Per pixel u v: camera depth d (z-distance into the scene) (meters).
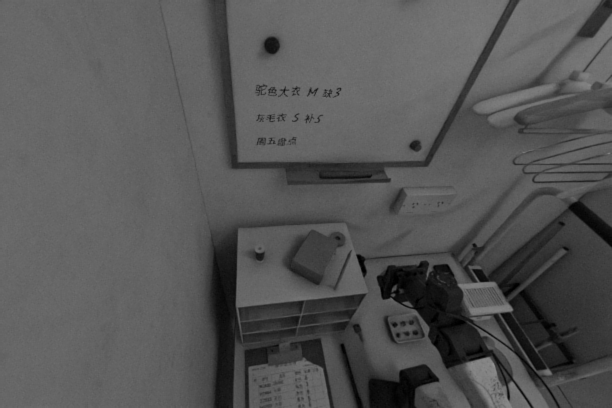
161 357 0.365
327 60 0.479
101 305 0.229
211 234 0.793
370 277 0.984
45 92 0.172
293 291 0.633
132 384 0.280
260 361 0.752
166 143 0.411
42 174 0.168
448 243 1.068
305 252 0.655
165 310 0.387
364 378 0.755
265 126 0.554
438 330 0.526
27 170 0.157
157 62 0.380
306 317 0.766
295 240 0.737
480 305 0.846
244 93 0.498
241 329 0.702
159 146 0.380
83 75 0.212
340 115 0.564
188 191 0.540
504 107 0.551
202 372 0.623
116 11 0.267
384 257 1.058
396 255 1.070
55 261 0.177
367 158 0.662
